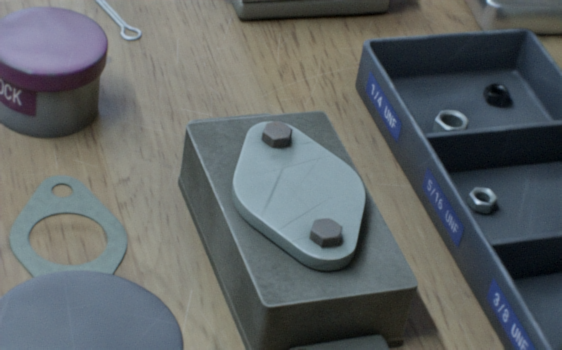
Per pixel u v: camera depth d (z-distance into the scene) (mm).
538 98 724
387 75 681
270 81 713
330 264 563
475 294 613
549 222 655
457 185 666
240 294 574
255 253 569
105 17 736
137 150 660
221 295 597
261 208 578
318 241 565
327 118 640
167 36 730
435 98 715
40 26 659
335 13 759
